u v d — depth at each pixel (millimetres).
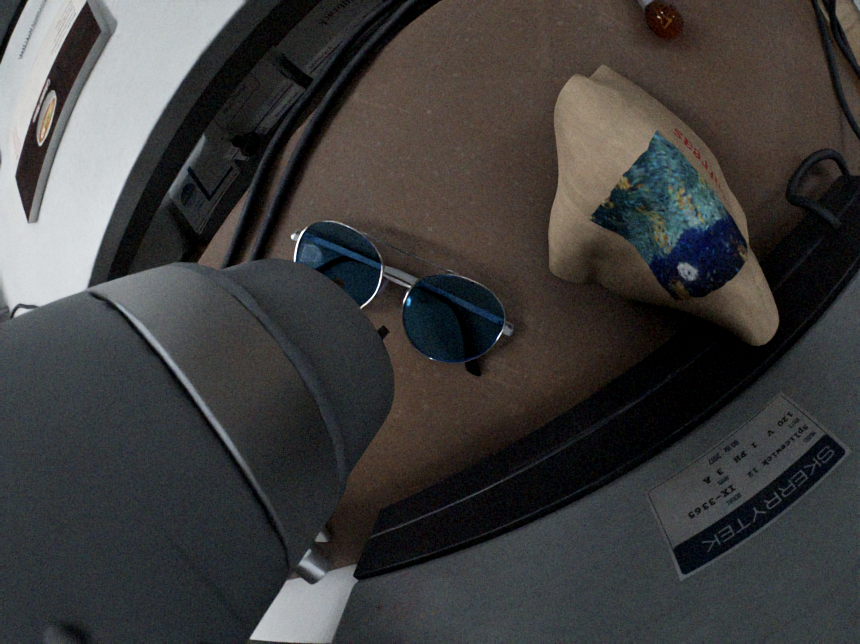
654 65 131
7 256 305
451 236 187
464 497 192
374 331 109
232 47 186
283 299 84
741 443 86
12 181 253
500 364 206
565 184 136
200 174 916
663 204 98
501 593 113
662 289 133
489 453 229
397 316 208
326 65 173
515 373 206
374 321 212
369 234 195
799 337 92
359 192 188
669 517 89
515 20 139
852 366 58
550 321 192
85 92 191
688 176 90
